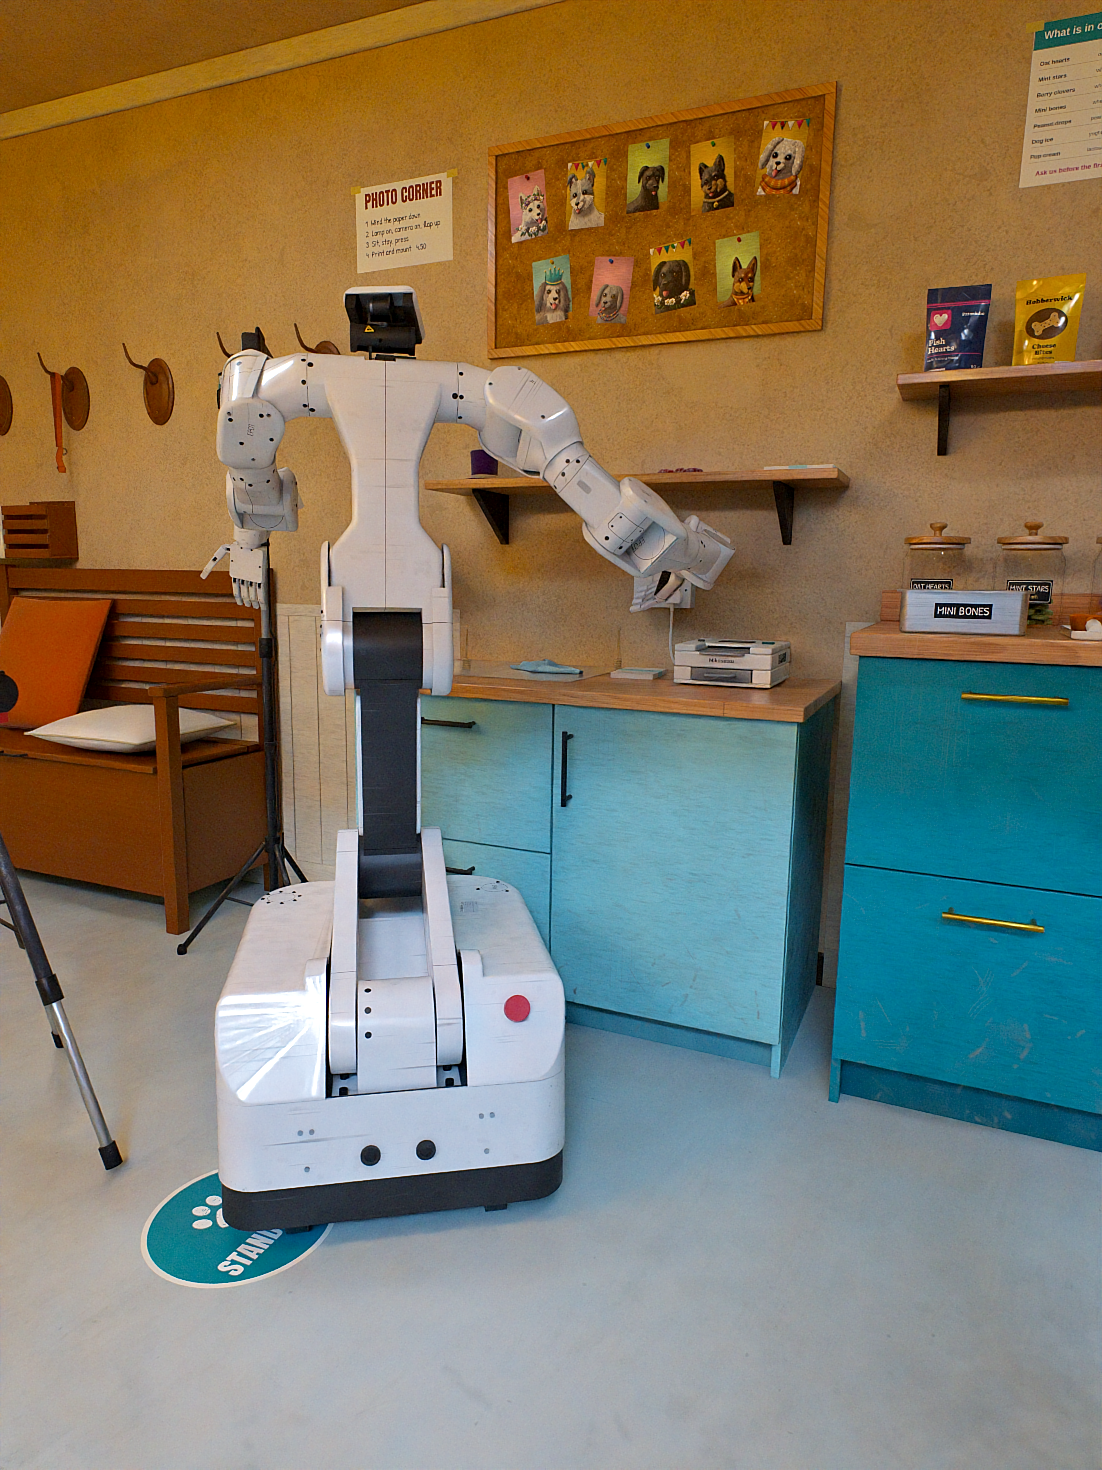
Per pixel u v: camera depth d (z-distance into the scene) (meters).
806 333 2.114
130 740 2.523
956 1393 1.157
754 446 2.195
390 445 1.572
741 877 1.826
